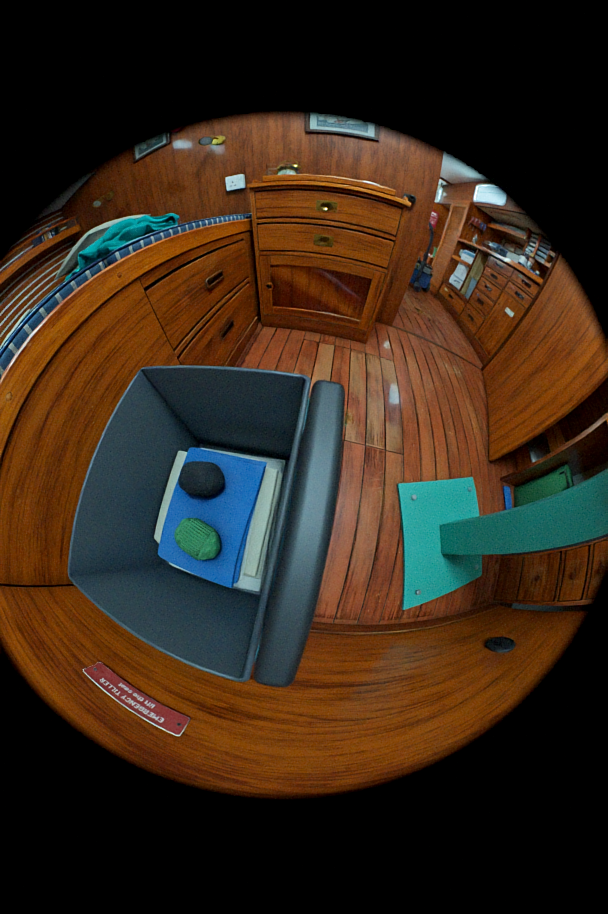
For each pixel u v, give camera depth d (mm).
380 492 549
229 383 276
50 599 88
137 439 294
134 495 301
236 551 313
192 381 283
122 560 259
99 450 210
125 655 106
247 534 329
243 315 683
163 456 383
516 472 440
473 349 932
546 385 231
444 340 913
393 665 189
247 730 56
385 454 597
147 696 58
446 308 1195
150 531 354
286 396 283
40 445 129
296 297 682
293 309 741
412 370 756
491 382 687
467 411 677
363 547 490
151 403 313
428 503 515
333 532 510
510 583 290
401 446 606
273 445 461
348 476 570
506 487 516
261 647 78
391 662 201
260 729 60
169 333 351
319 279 576
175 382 290
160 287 257
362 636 334
